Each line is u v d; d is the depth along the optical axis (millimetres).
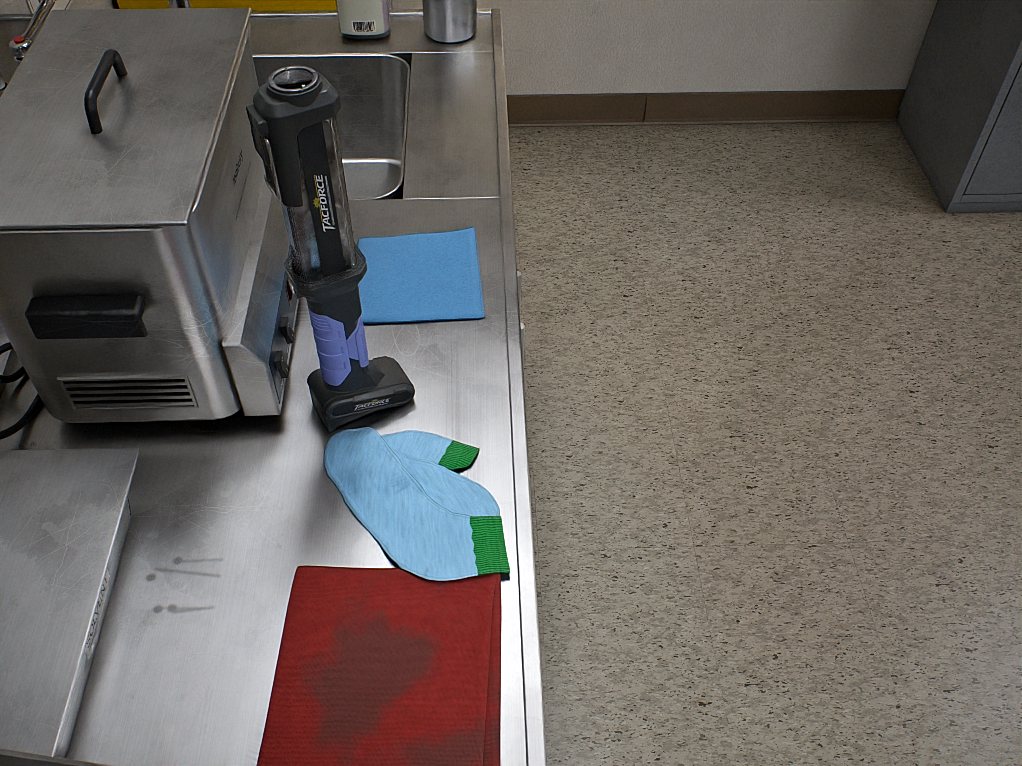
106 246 729
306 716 709
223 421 907
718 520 1908
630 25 2615
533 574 793
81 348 810
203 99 823
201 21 914
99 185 741
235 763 693
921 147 2690
